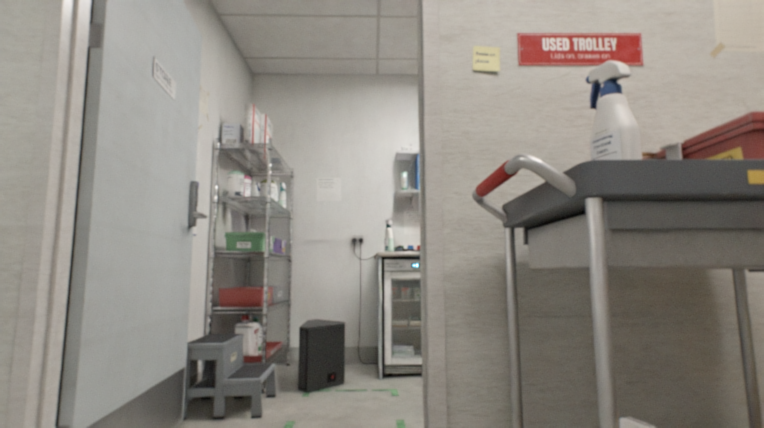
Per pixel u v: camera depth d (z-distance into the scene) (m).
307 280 3.769
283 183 3.715
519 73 1.290
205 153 2.856
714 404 1.185
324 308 3.743
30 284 1.178
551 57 1.295
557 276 1.218
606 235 0.732
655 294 1.218
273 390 2.702
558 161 1.259
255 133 3.132
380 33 3.327
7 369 1.158
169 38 2.016
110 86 1.491
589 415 1.174
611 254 0.725
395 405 2.512
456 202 1.238
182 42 2.186
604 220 0.724
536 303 1.208
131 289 1.657
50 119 1.235
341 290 3.764
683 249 0.727
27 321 1.167
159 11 1.901
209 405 2.538
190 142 2.315
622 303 1.213
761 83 1.301
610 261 0.725
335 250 3.806
